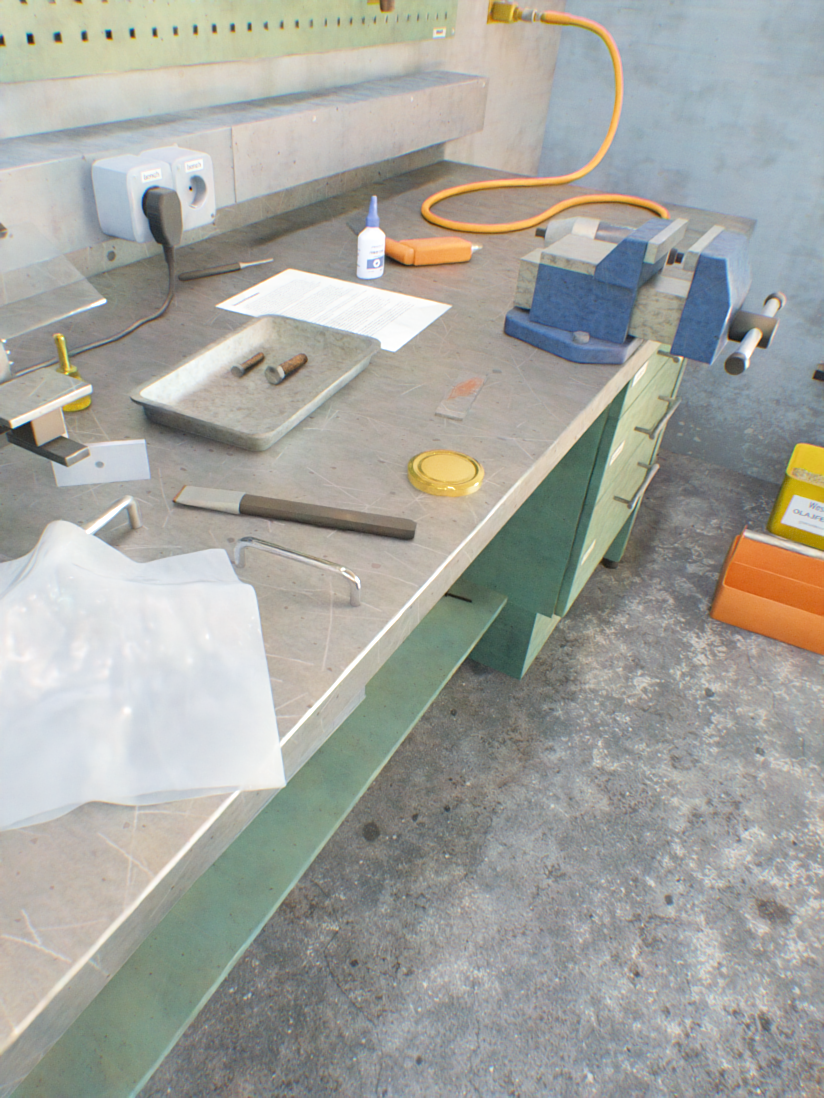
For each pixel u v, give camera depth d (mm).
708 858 1410
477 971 1230
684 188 2152
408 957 1239
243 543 579
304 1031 1147
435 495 694
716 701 1713
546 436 791
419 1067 1119
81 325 934
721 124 2031
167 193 886
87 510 644
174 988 976
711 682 1758
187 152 943
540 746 1586
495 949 1260
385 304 1049
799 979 1251
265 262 1153
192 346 907
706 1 1914
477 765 1539
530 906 1318
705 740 1624
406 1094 1092
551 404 848
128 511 618
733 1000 1219
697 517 2278
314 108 1191
